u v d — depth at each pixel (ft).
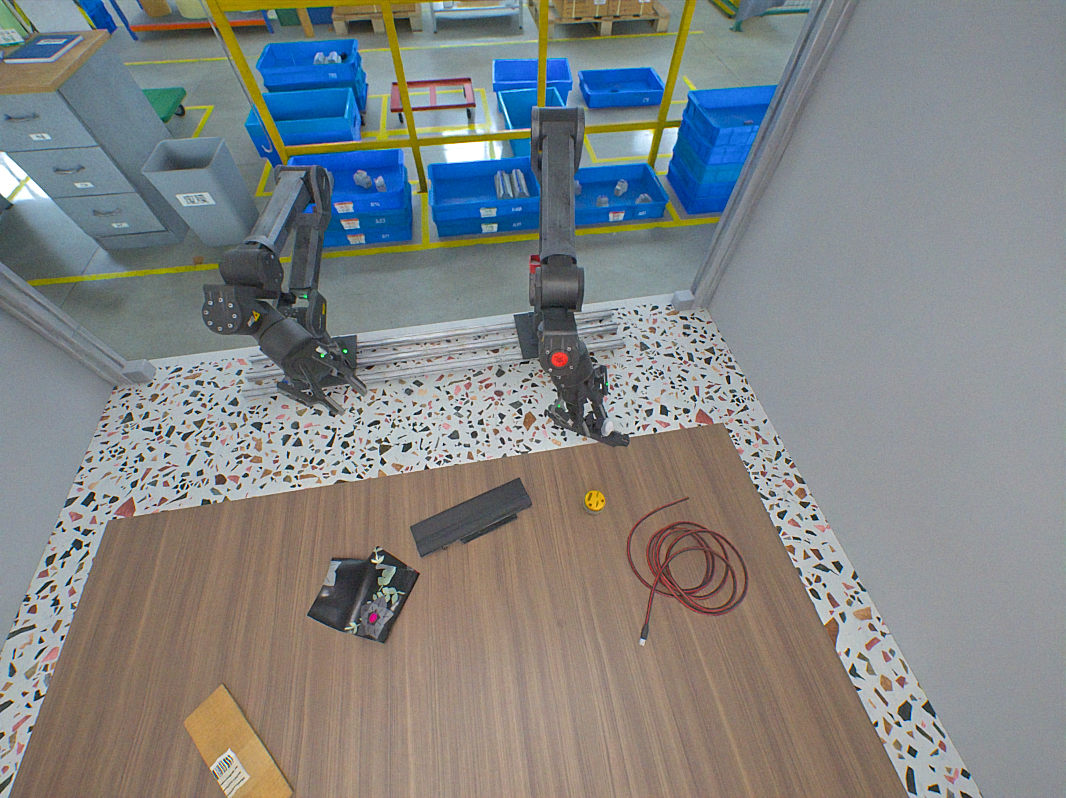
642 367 3.138
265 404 2.964
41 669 2.114
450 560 2.389
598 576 2.342
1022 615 1.612
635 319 3.401
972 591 1.775
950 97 1.596
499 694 2.051
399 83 6.938
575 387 2.359
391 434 2.834
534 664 2.118
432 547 2.357
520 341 3.162
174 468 2.702
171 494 2.608
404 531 2.477
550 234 2.033
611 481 2.645
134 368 2.987
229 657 2.135
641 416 2.909
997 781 1.788
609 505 2.561
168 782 1.878
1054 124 1.335
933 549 1.912
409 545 2.434
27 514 2.367
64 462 2.613
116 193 6.678
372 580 2.315
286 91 9.028
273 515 2.529
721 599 2.279
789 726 1.984
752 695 2.049
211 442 2.802
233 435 2.831
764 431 2.845
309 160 7.471
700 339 3.286
